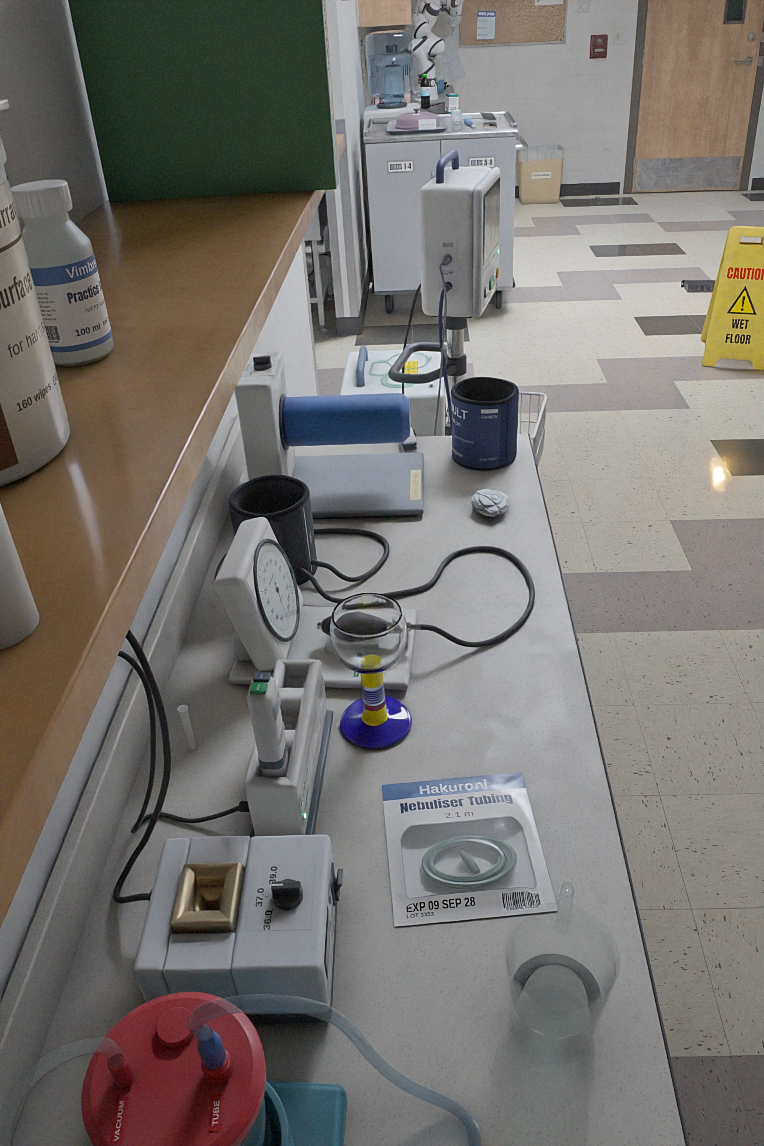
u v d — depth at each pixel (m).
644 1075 0.701
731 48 6.609
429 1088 0.703
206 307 0.641
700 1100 1.455
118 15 0.888
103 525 0.386
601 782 0.962
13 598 0.312
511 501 1.477
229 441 1.560
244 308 0.633
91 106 0.940
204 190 0.987
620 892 0.846
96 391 0.518
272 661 1.101
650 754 2.119
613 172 7.191
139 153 0.967
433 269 1.760
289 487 1.318
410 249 4.676
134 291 0.688
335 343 4.618
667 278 5.265
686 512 3.029
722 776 2.047
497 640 1.168
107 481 0.421
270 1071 0.722
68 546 0.373
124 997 0.783
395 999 0.769
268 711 0.822
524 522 1.419
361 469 1.566
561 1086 0.698
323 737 1.028
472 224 1.693
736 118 6.896
